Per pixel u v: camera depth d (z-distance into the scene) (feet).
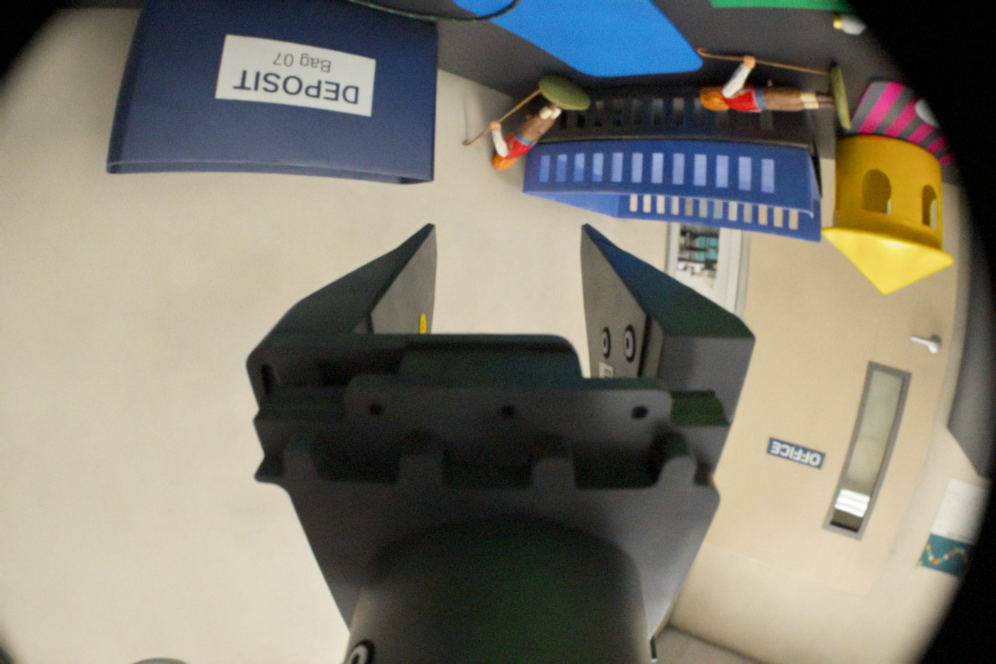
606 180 1.573
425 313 0.467
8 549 0.837
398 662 0.194
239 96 0.844
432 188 1.658
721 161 1.474
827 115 1.117
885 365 4.041
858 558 4.358
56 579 0.957
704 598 6.721
